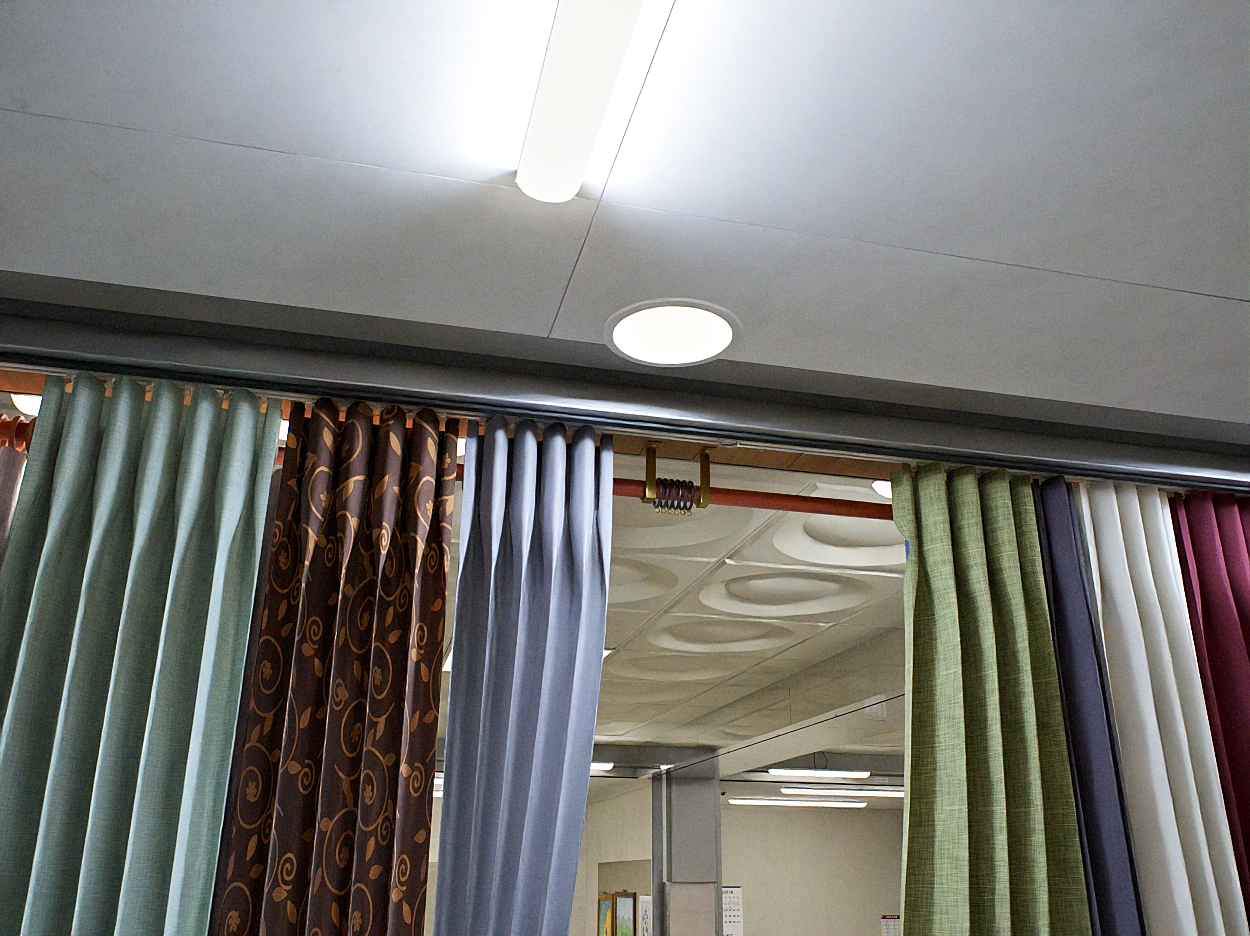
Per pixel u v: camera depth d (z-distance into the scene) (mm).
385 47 879
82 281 1228
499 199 1074
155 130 979
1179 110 944
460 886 1325
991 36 863
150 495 1362
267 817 1324
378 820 1362
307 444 1468
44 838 1210
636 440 1671
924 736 1575
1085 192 1056
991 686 1557
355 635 1438
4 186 1060
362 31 863
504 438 1514
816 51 880
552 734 1437
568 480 1588
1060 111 946
